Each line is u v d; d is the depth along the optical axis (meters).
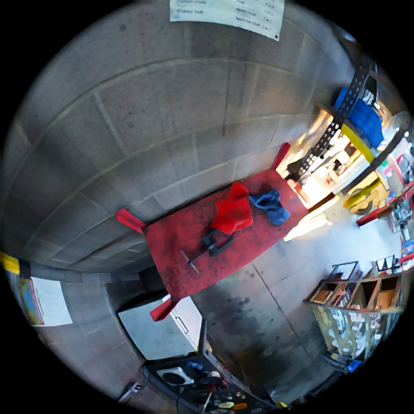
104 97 0.135
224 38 0.120
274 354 0.967
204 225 0.613
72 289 0.422
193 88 0.223
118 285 1.005
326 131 0.398
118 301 0.844
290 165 0.768
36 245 0.179
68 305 0.297
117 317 0.677
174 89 0.206
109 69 0.092
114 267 0.914
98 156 0.228
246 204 0.638
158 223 0.609
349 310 0.526
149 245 0.559
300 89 0.317
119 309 0.777
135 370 0.295
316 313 1.153
